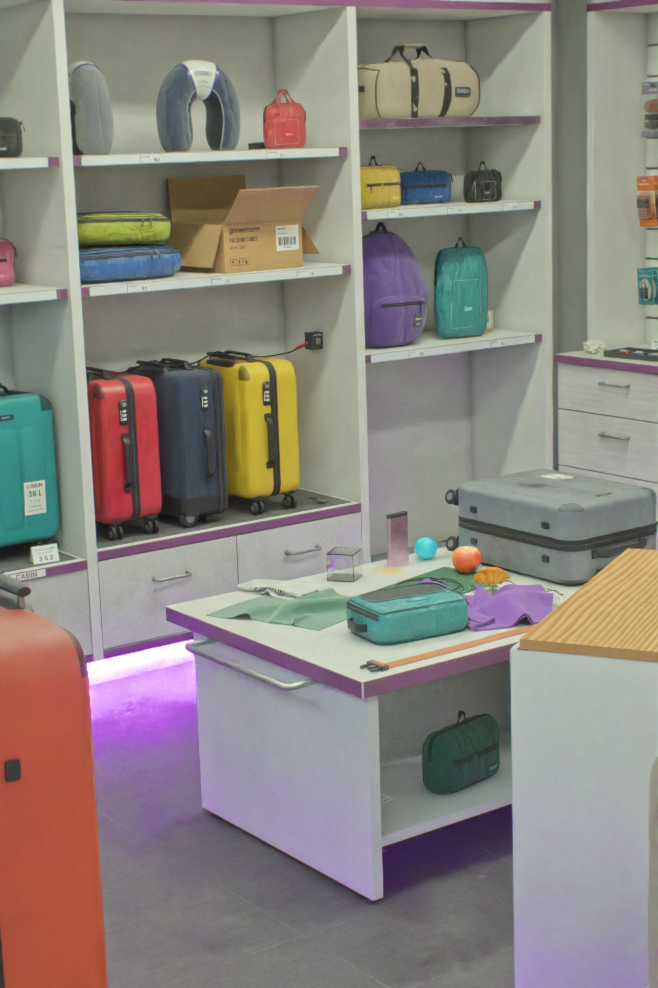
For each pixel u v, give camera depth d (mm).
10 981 1963
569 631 3258
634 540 4526
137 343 5910
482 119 6133
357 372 5942
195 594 5676
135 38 5734
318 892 3973
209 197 5928
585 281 6950
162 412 5681
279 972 3595
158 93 5816
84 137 5308
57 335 5353
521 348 6565
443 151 6588
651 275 6444
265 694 4140
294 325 6211
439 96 6047
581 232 6928
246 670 3964
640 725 3153
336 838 3978
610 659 3153
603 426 6338
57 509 5463
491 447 6793
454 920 3809
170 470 5695
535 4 6175
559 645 3190
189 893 3990
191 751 4927
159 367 5670
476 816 4388
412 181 6245
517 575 4570
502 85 6437
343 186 5851
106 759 4884
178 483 5667
